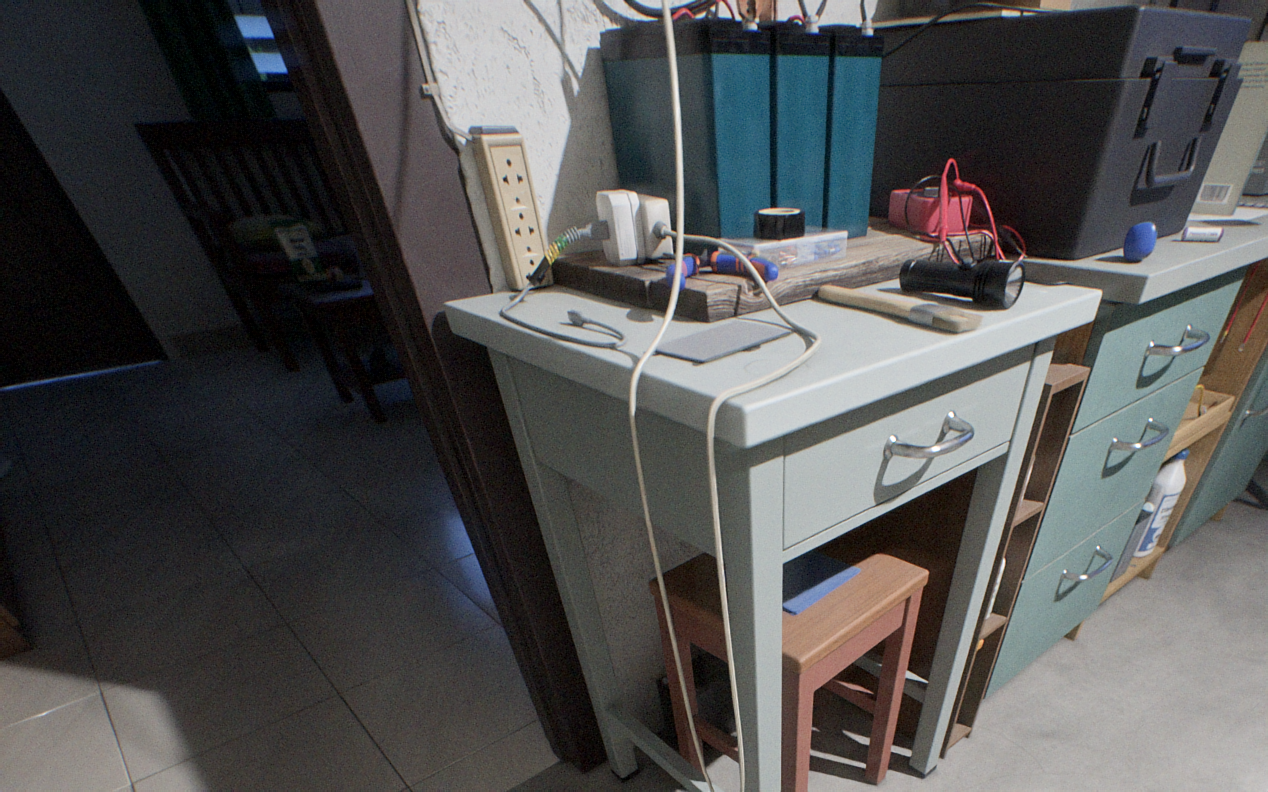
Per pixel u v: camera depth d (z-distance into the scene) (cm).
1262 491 203.9
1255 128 94.6
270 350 342.4
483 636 155.0
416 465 229.8
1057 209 75.1
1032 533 95.1
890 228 81.9
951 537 95.9
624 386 50.9
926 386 58.6
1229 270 85.1
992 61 73.1
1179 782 118.9
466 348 71.3
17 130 266.8
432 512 202.9
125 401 285.7
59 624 161.7
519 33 60.0
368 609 164.2
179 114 292.6
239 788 121.5
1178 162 80.1
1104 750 124.9
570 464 70.5
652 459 58.4
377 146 58.0
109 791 121.5
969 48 74.0
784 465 51.6
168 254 312.5
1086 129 69.4
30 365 301.8
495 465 80.2
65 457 240.2
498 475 81.2
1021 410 72.2
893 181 86.6
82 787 122.3
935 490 93.7
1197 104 76.0
